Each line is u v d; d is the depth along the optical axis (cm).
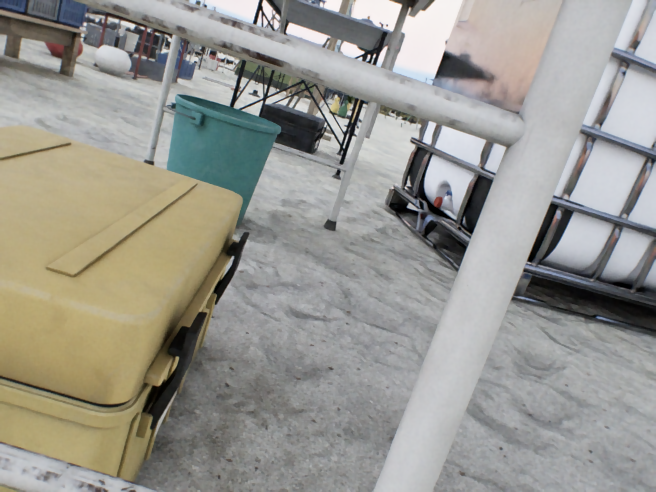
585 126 158.2
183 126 139.4
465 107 23.2
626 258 178.9
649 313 222.1
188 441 64.1
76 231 47.2
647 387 135.1
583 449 93.9
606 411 112.7
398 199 265.0
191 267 48.6
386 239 196.6
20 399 37.4
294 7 299.3
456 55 220.3
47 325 36.3
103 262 43.1
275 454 67.2
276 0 295.4
